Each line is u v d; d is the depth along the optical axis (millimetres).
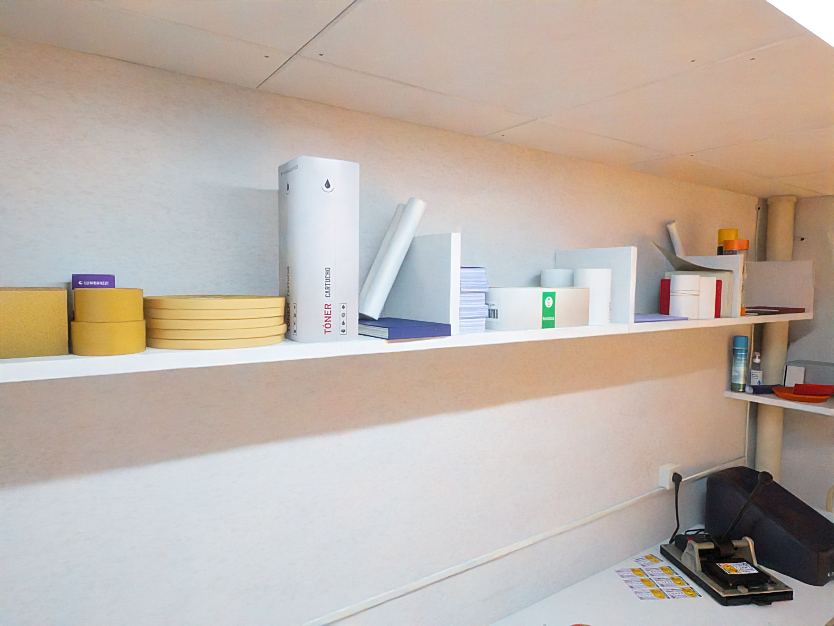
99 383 987
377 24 824
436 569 1476
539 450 1689
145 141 1007
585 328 1364
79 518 982
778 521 1924
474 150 1465
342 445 1285
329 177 955
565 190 1687
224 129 1087
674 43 877
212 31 854
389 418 1358
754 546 1963
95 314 764
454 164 1429
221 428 1119
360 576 1336
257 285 1144
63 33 867
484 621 1594
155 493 1053
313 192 940
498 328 1230
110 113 972
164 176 1029
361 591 1340
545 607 1695
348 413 1289
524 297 1250
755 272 2349
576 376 1771
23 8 787
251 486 1163
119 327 774
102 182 971
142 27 843
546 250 1653
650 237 1967
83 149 952
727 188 2208
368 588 1352
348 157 1249
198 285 1076
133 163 998
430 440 1437
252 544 1172
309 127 1190
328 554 1281
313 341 957
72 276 879
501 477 1599
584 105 1191
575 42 878
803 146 1522
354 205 985
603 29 831
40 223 922
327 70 1008
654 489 2083
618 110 1222
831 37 766
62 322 767
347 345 976
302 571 1244
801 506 2061
